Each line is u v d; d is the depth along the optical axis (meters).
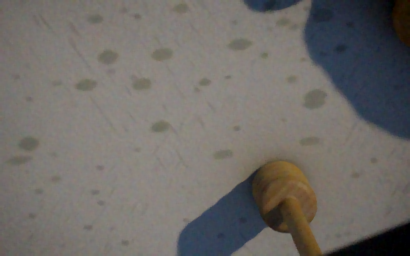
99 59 0.389
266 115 0.397
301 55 0.393
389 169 0.404
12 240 0.401
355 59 0.394
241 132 0.398
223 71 0.392
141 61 0.390
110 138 0.395
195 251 0.406
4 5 0.383
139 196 0.400
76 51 0.388
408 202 0.407
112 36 0.387
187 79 0.392
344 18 0.391
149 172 0.399
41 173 0.396
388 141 0.401
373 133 0.400
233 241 0.406
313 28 0.391
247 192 0.403
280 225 0.377
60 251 0.403
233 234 0.406
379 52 0.394
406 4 0.374
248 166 0.400
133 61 0.390
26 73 0.388
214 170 0.400
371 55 0.394
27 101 0.391
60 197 0.399
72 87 0.390
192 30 0.388
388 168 0.404
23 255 0.403
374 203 0.406
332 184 0.404
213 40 0.390
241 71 0.393
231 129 0.397
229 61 0.392
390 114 0.399
